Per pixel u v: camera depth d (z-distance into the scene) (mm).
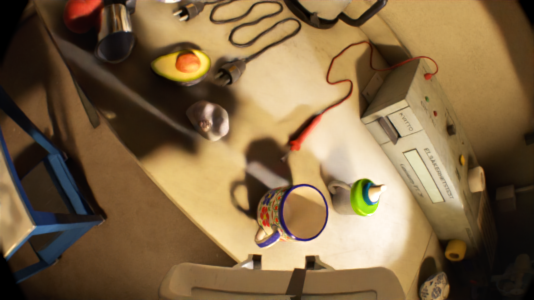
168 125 392
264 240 333
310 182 497
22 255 703
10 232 217
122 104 360
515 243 800
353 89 628
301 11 590
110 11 307
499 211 725
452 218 605
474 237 585
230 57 476
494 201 796
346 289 178
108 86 352
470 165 643
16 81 826
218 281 189
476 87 613
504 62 488
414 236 632
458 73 632
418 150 553
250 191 435
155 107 387
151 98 386
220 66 461
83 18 290
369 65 696
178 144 394
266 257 420
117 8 315
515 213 733
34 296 672
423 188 616
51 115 944
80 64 330
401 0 601
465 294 786
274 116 492
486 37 488
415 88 534
